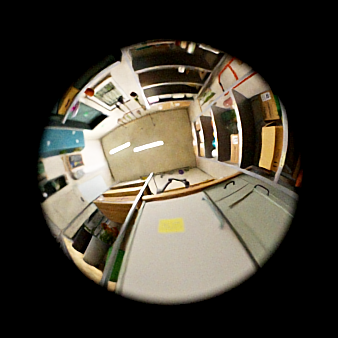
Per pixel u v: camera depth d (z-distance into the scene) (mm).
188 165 2612
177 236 186
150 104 907
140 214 349
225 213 218
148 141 2187
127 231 593
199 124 955
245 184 313
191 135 2168
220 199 316
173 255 112
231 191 329
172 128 2054
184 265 72
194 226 212
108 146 2062
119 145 2122
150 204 408
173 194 470
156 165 2548
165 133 2116
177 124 2000
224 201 288
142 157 2395
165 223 257
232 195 296
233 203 244
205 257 79
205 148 1049
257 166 349
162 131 2081
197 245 131
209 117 820
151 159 2448
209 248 104
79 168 902
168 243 161
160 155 2412
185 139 2224
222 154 743
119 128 1852
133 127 1924
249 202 187
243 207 189
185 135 2167
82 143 782
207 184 474
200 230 185
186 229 208
